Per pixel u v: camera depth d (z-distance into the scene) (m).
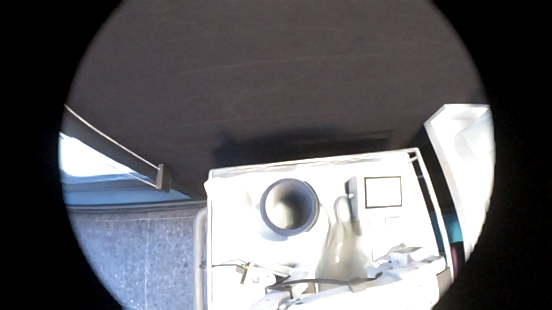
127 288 1.052
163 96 0.310
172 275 1.098
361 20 0.221
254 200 0.413
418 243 0.365
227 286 0.347
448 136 0.442
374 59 0.282
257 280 0.292
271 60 0.271
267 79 0.304
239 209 0.318
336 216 0.396
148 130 0.396
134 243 1.174
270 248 0.374
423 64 0.294
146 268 1.111
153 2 0.174
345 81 0.324
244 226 0.392
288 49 0.256
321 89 0.338
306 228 0.258
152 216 1.249
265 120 0.411
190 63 0.258
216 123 0.403
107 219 1.237
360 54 0.272
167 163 0.570
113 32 0.192
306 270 0.261
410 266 0.152
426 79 0.329
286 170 0.441
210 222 0.356
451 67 0.298
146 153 0.494
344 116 0.428
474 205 0.369
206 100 0.334
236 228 0.391
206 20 0.206
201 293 0.384
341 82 0.326
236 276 0.354
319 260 0.363
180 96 0.316
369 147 0.613
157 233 1.203
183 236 1.196
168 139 0.441
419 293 0.127
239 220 0.397
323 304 0.133
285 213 0.401
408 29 0.232
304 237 0.381
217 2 0.189
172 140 0.448
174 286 1.072
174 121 0.379
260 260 0.349
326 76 0.310
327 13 0.212
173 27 0.206
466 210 0.367
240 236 0.385
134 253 1.148
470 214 0.362
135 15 0.182
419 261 0.160
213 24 0.211
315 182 0.426
